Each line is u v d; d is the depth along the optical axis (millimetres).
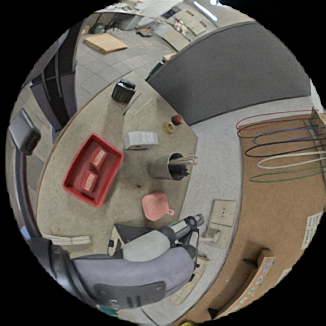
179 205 403
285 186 138
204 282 141
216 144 458
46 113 203
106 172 221
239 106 404
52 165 117
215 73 307
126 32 933
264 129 264
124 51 1040
